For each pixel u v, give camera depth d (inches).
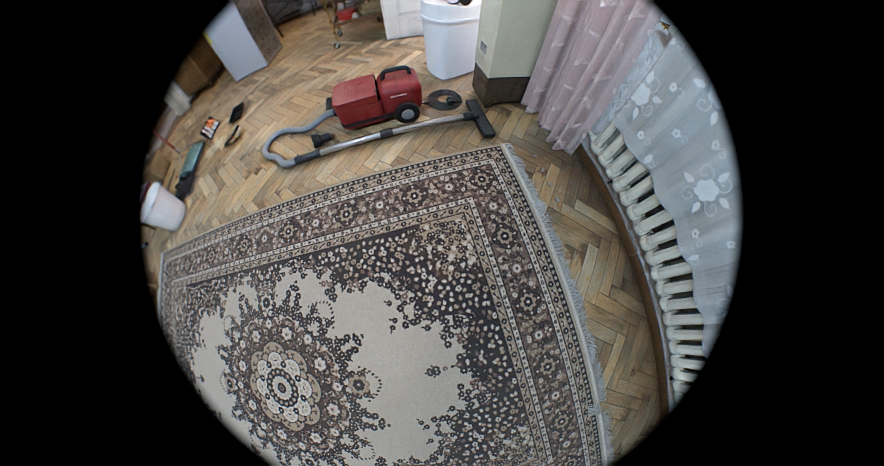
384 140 35.76
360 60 47.92
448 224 29.51
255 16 38.79
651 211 21.98
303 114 39.78
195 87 48.80
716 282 10.53
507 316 24.78
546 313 24.72
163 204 23.83
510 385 21.30
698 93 8.78
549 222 29.88
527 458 16.53
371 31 56.88
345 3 58.08
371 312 24.99
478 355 22.99
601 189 31.24
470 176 32.45
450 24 30.21
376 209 30.39
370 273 26.91
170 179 35.10
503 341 23.58
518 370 22.03
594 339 22.98
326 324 24.13
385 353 23.04
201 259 26.51
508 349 23.16
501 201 30.84
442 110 38.52
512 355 22.84
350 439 17.85
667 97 13.24
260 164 34.77
